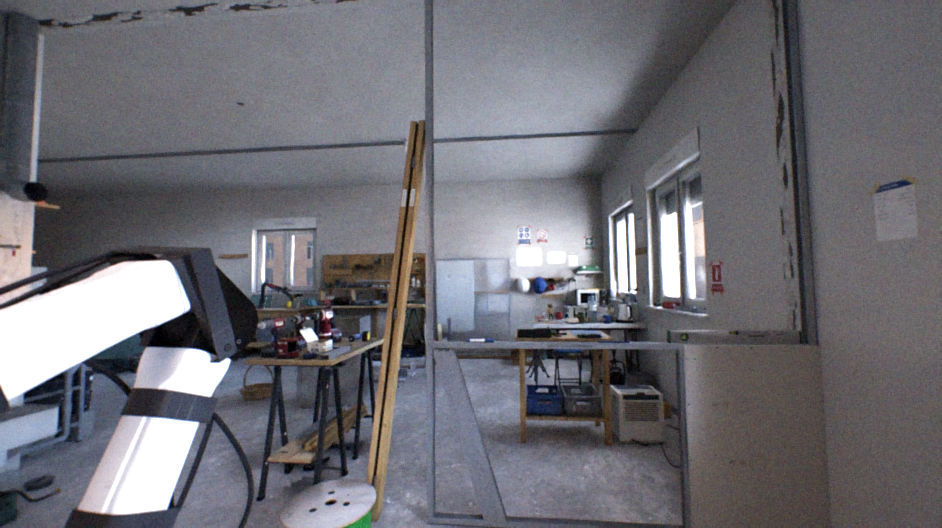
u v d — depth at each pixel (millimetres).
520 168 5703
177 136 4326
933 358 1251
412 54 2828
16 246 2308
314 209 6670
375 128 4169
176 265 361
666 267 3839
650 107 3741
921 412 1292
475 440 1870
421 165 2009
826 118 1665
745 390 1743
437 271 6064
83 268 371
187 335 383
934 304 1245
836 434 1642
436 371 5088
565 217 6206
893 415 1389
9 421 2110
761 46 2096
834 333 1643
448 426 3137
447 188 6441
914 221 1303
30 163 2384
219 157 5053
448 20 2466
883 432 1429
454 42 2692
